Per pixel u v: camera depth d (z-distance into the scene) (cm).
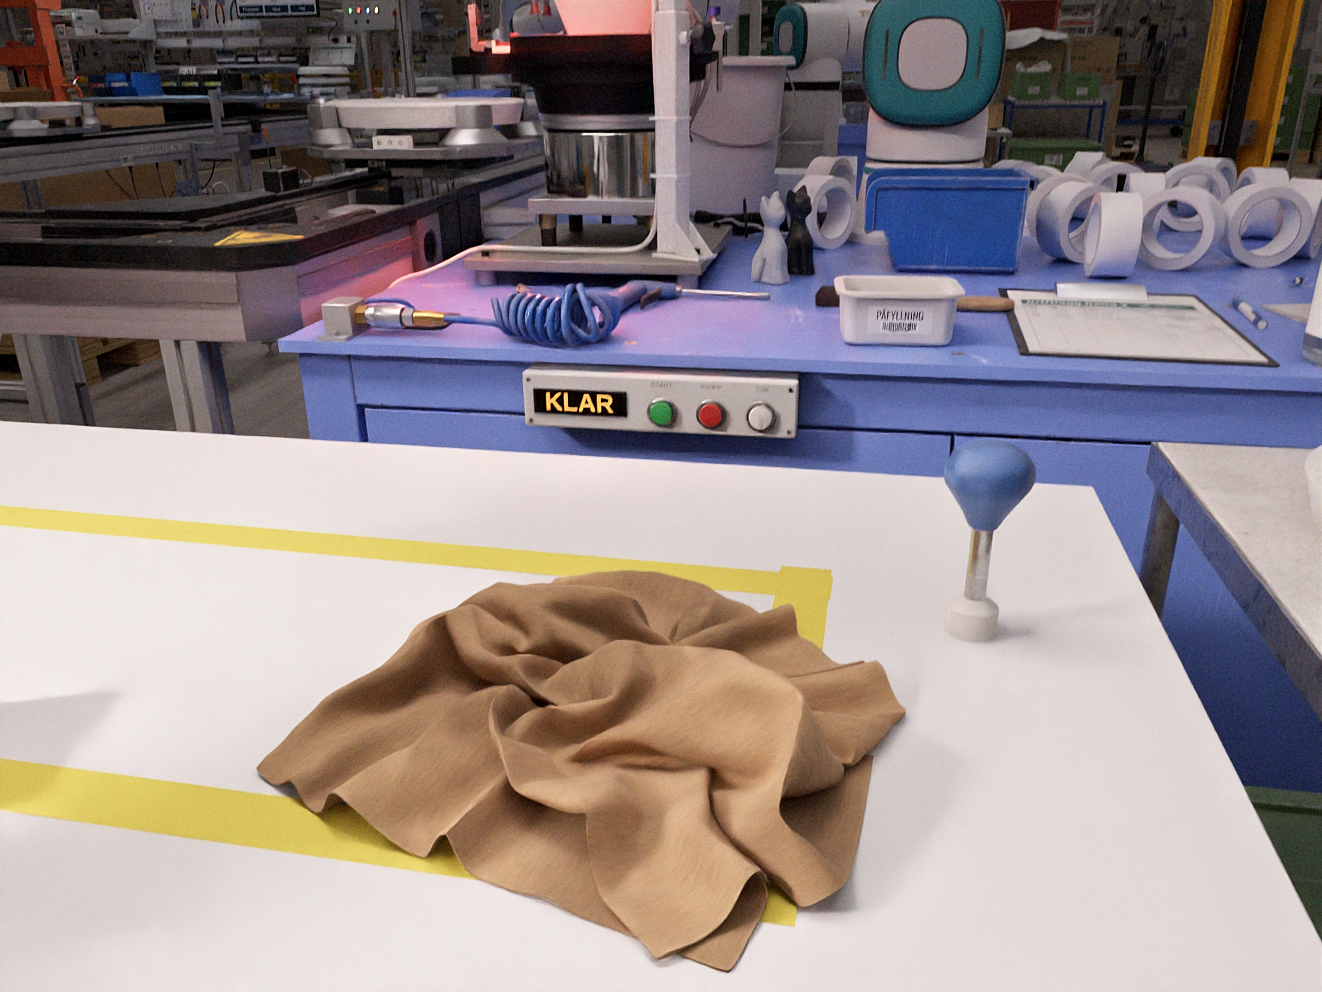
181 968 37.6
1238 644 103.7
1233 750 108.2
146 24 668.6
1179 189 136.6
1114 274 133.9
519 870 41.8
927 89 152.0
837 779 45.4
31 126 292.2
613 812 42.4
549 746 49.0
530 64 130.4
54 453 89.0
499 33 482.4
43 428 95.3
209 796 46.5
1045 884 41.0
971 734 50.3
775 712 45.6
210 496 79.6
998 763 48.2
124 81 653.8
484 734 49.3
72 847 43.5
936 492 78.9
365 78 667.7
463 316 107.7
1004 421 99.4
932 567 67.1
